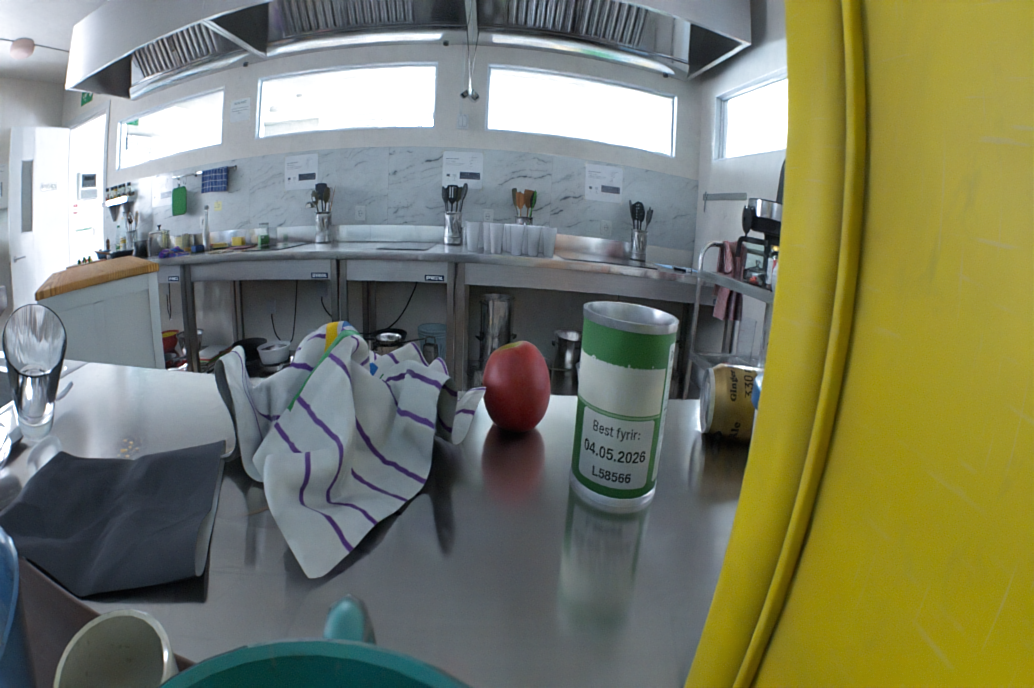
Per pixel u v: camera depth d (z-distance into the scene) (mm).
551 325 3037
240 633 160
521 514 283
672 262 2957
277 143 2590
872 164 62
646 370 274
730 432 379
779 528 92
